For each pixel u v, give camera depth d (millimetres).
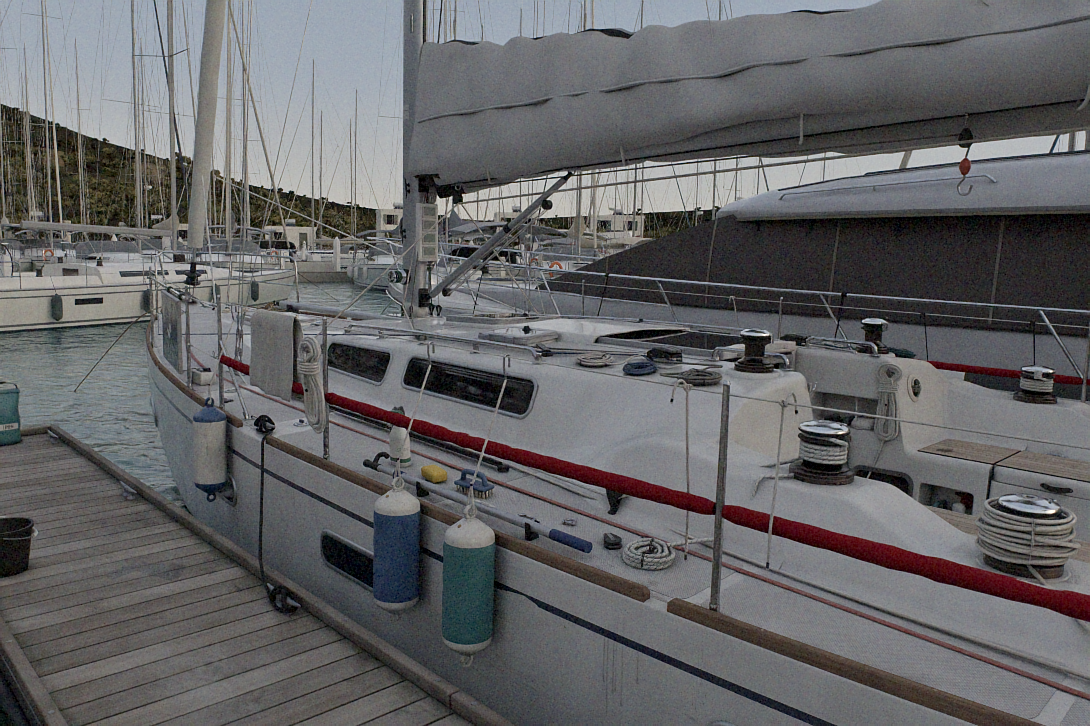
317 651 2821
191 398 4846
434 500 3147
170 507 4166
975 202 5879
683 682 2232
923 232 6348
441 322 5712
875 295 6164
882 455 4087
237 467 4258
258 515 4090
